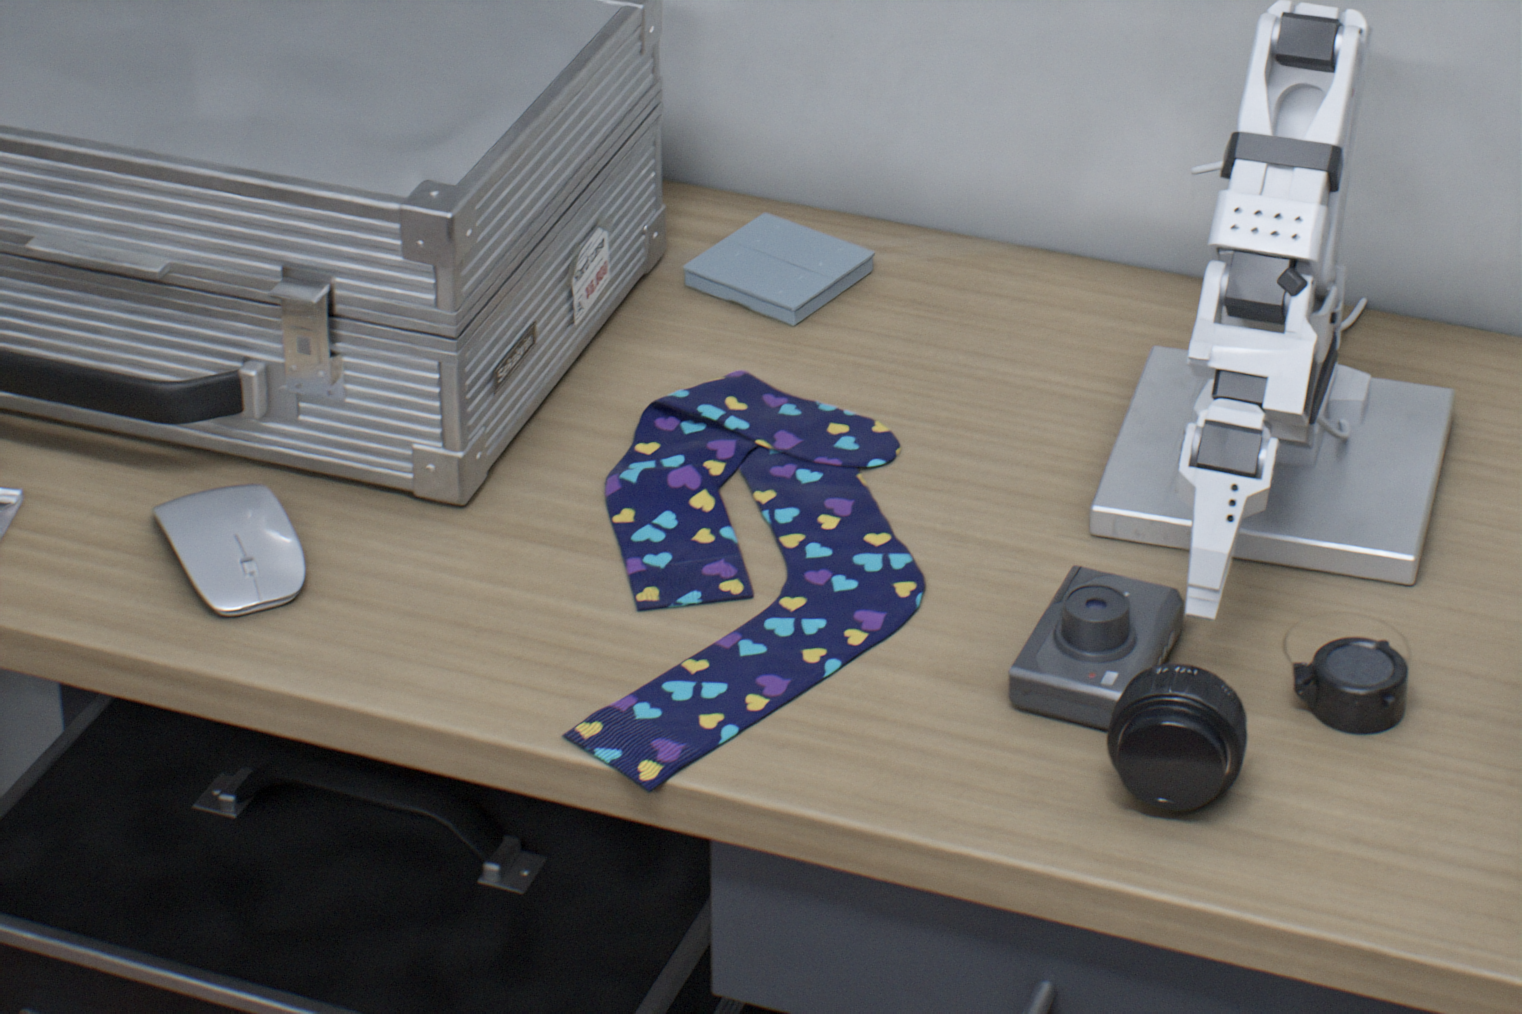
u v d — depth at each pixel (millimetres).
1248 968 1612
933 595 1801
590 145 1961
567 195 1935
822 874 1673
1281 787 1667
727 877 1694
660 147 2067
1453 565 1832
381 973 2013
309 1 2005
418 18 1988
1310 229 1737
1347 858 1622
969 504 1875
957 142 2116
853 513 1861
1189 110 2055
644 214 2060
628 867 2099
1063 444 1928
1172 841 1631
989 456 1917
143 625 1767
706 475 1856
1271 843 1631
